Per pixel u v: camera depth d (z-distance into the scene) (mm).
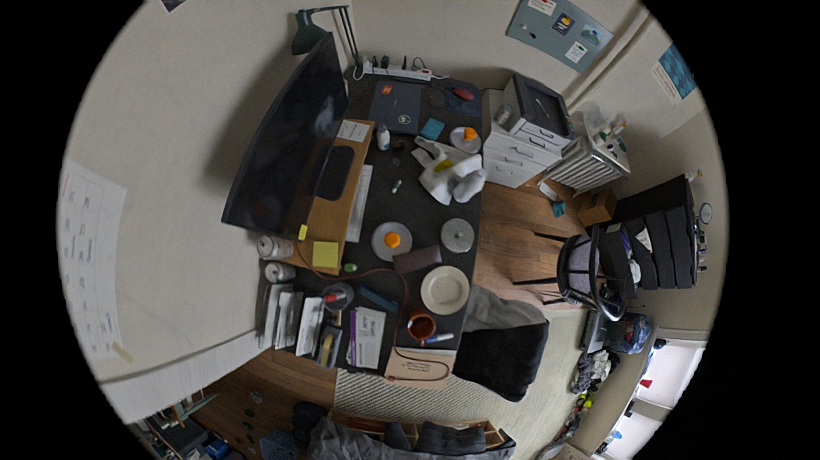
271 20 278
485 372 677
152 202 181
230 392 1122
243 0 157
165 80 122
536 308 684
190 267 288
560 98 765
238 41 232
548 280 1043
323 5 423
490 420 1088
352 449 723
